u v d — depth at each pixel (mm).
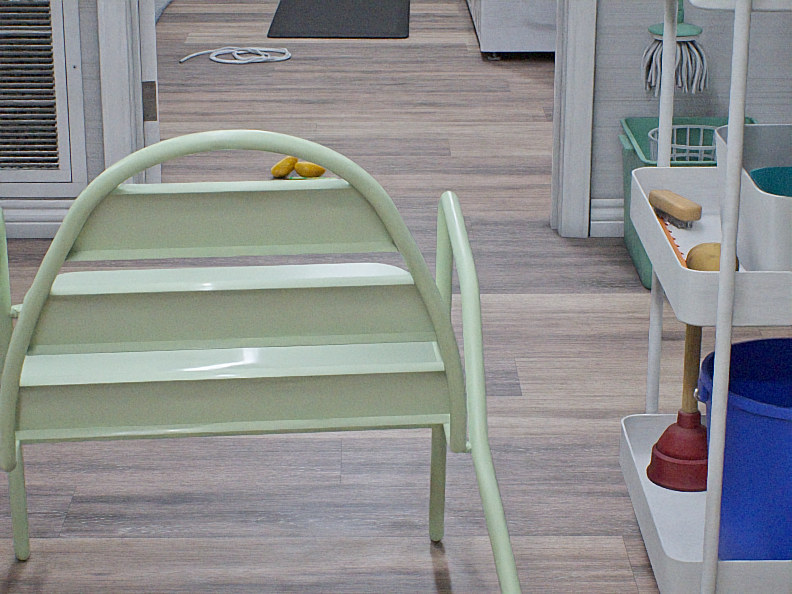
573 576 2653
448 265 2506
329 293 1991
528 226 4266
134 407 2093
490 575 2656
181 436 2219
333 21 6557
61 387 2058
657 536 2432
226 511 2851
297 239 1930
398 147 4941
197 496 2901
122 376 2048
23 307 1945
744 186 2384
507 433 3137
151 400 2087
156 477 2968
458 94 5532
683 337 3578
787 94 4108
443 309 2003
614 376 3385
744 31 2122
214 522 2815
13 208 4158
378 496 2903
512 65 5921
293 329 2026
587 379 3371
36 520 2820
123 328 2000
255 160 4812
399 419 2142
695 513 2639
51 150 4154
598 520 2824
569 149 4128
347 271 2587
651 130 4031
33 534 2775
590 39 4045
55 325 1987
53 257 1890
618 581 2639
